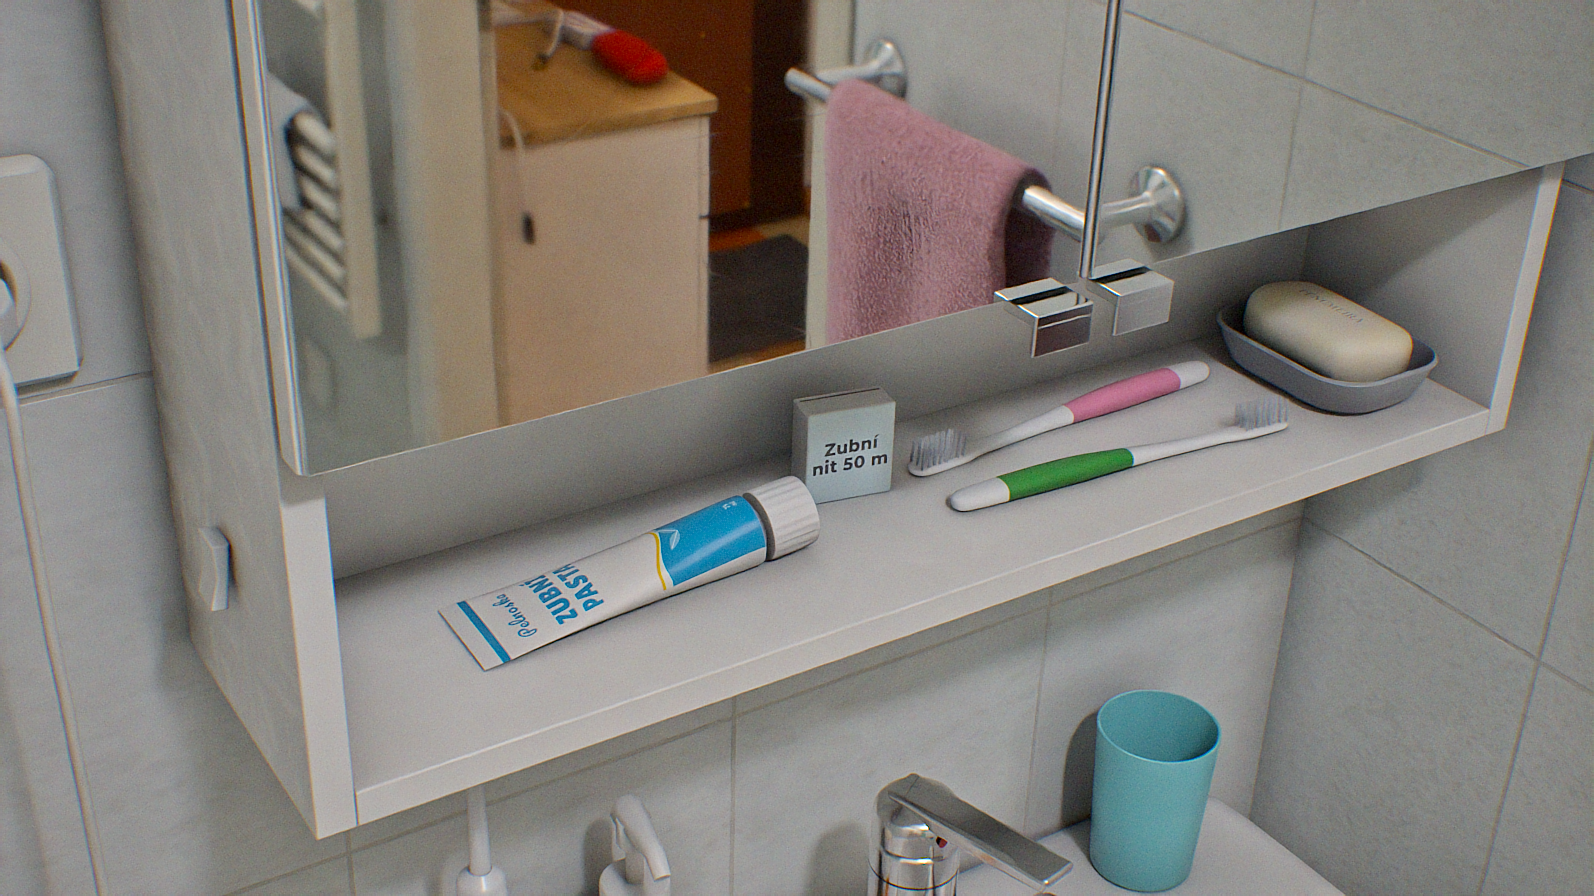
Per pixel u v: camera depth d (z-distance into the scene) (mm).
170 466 739
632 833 888
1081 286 970
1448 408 972
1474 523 1054
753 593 804
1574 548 1002
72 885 802
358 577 805
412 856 896
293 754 683
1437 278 981
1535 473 1011
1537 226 929
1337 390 942
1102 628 1105
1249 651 1194
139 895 823
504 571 812
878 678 1019
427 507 813
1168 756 1131
